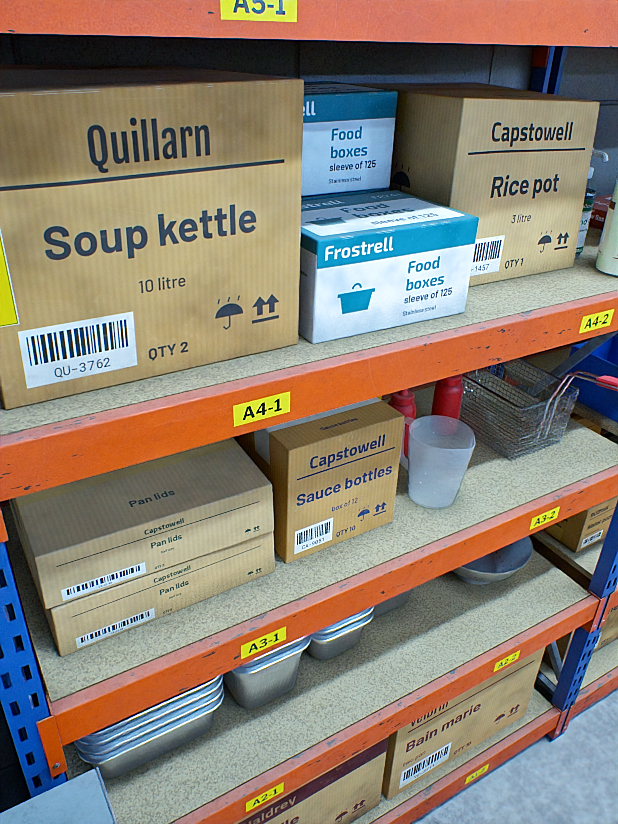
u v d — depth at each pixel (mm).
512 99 964
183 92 655
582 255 1259
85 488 953
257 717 1291
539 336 1005
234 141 703
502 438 1439
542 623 1518
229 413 768
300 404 818
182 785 1171
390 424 1069
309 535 1086
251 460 1029
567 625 1553
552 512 1270
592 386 1552
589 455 1395
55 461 680
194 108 667
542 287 1093
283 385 791
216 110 679
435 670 1398
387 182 1055
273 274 801
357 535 1154
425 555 1115
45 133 610
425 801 1586
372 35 651
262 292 804
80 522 889
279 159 738
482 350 951
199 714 1181
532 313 990
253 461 1107
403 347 871
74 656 918
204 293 765
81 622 907
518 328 970
